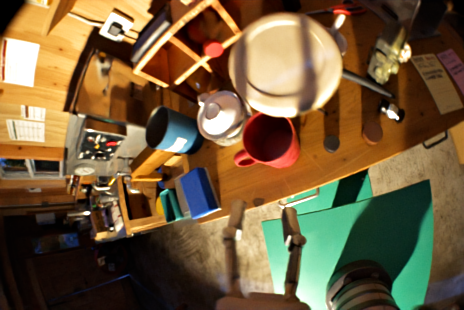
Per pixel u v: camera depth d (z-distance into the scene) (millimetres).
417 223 244
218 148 377
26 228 1063
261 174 326
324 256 376
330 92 102
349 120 241
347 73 184
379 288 213
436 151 571
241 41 114
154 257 2047
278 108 124
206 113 290
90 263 2057
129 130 364
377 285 225
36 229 1258
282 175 306
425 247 220
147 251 2141
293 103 117
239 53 120
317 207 1051
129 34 305
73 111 210
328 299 320
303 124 283
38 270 1021
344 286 304
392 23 82
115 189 708
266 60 114
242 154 252
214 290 1512
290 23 91
